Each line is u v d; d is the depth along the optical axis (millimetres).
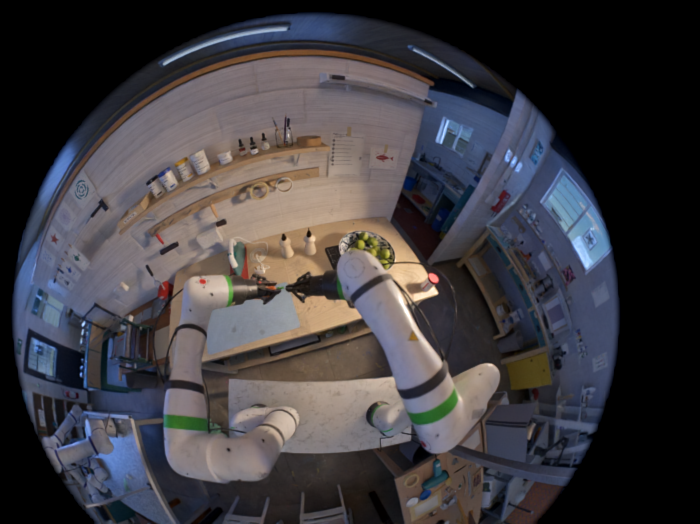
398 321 307
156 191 417
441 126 1175
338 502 1043
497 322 1514
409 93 231
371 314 331
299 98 326
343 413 810
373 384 862
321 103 366
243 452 237
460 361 1553
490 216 1124
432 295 907
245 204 821
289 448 738
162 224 648
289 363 1639
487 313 1765
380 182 880
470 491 441
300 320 867
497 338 1610
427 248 2192
